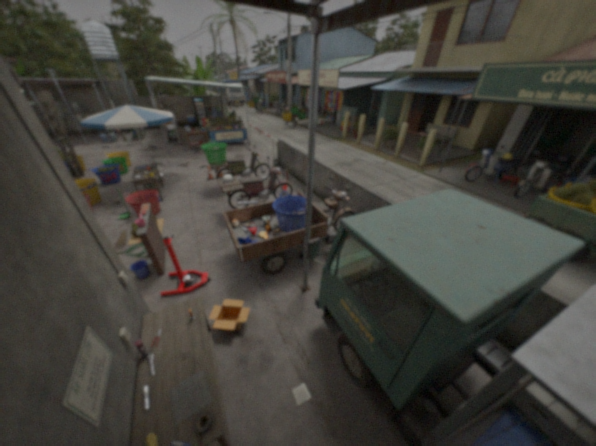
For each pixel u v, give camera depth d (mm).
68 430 1102
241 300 3524
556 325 1078
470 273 1433
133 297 2303
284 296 3592
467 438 1627
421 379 1554
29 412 935
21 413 902
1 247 1004
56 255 1341
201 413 1669
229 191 5015
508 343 2881
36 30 12423
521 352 971
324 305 2744
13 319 972
